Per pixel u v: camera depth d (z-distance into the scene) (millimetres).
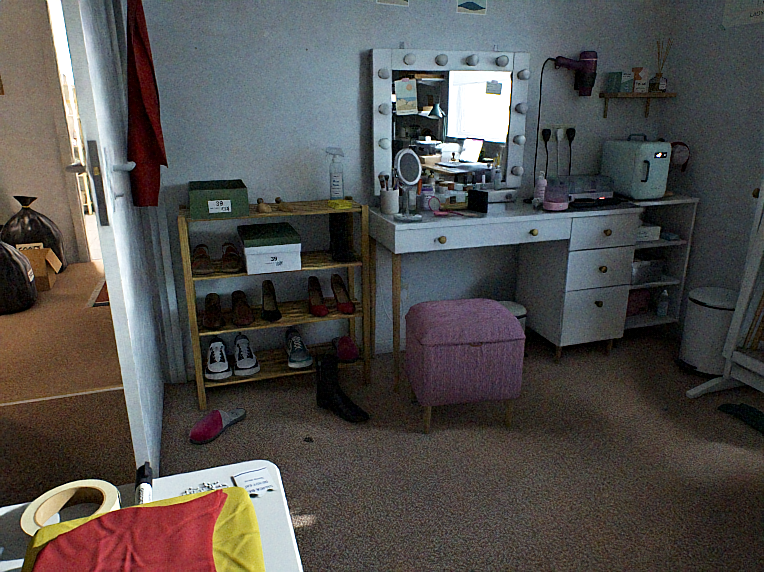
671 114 2893
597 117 2845
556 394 2431
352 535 1637
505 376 2090
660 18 2793
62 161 4290
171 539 533
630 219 2548
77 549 522
